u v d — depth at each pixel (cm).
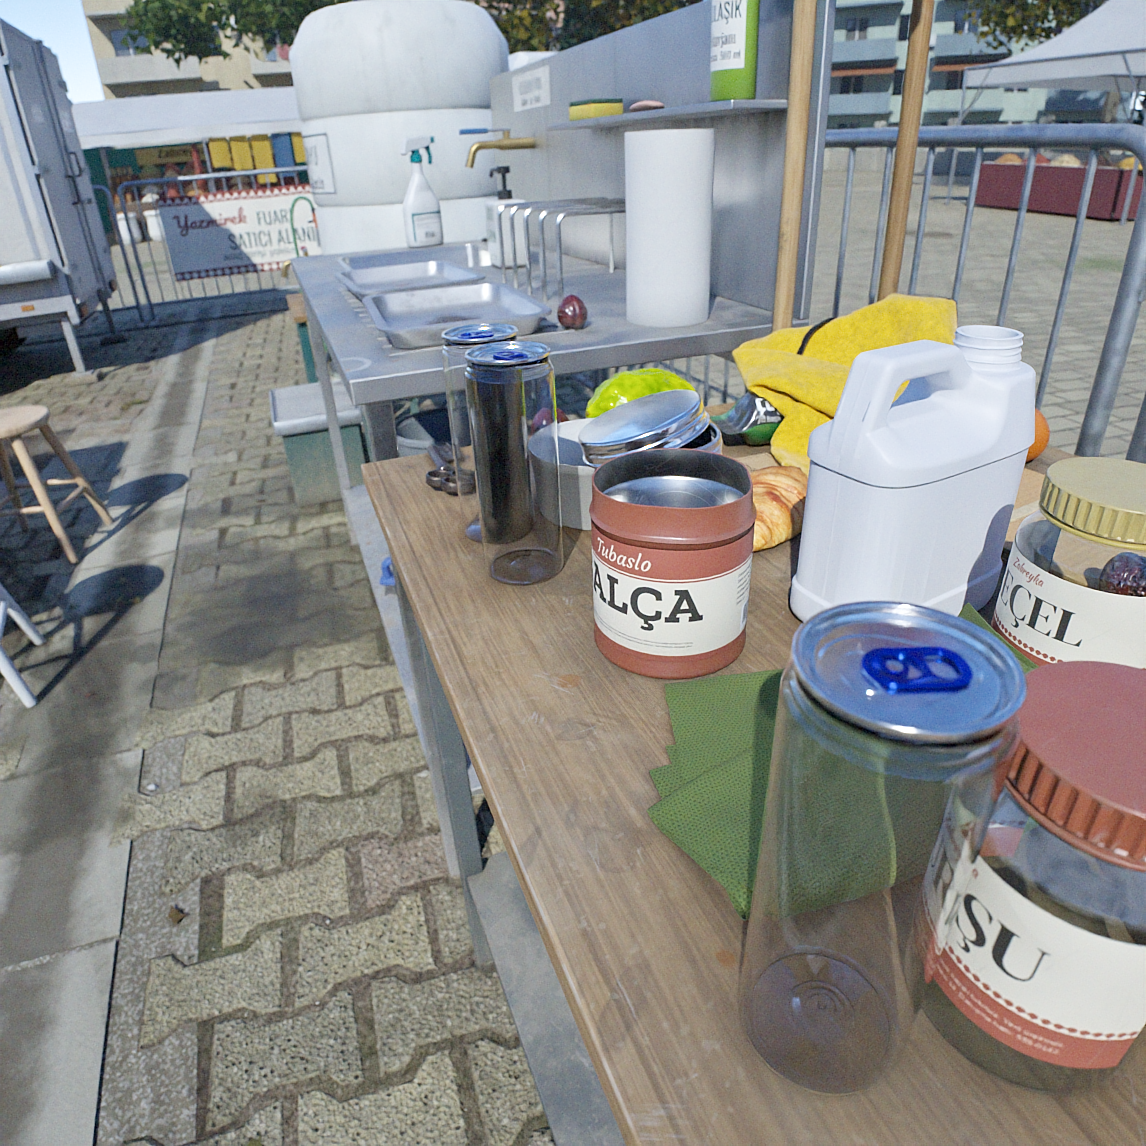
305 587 216.8
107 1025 106.2
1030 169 122.2
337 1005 108.2
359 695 172.2
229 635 196.4
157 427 362.2
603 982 27.7
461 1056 101.5
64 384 451.5
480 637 48.0
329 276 158.5
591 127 134.0
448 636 48.3
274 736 160.9
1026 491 60.7
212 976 112.5
